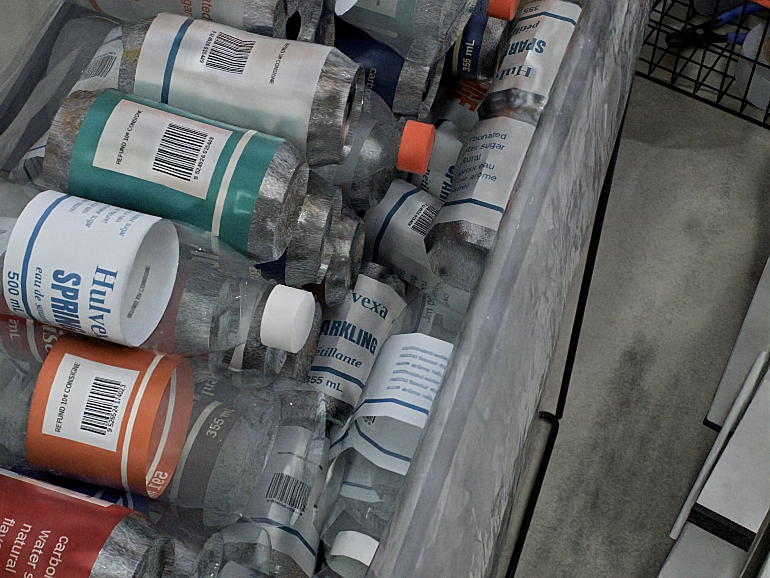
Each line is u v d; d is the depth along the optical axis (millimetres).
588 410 1488
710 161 1702
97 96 691
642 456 1455
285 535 822
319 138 719
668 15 1842
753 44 1740
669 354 1532
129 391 657
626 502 1423
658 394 1501
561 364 1523
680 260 1610
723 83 1720
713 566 1357
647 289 1585
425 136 794
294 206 720
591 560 1385
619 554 1389
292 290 645
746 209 1656
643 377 1514
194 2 770
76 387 660
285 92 713
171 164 676
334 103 715
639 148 1714
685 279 1594
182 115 690
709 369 1521
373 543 762
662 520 1411
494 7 927
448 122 1019
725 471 1273
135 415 651
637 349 1536
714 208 1657
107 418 653
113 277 642
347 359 892
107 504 626
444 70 1010
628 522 1410
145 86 723
